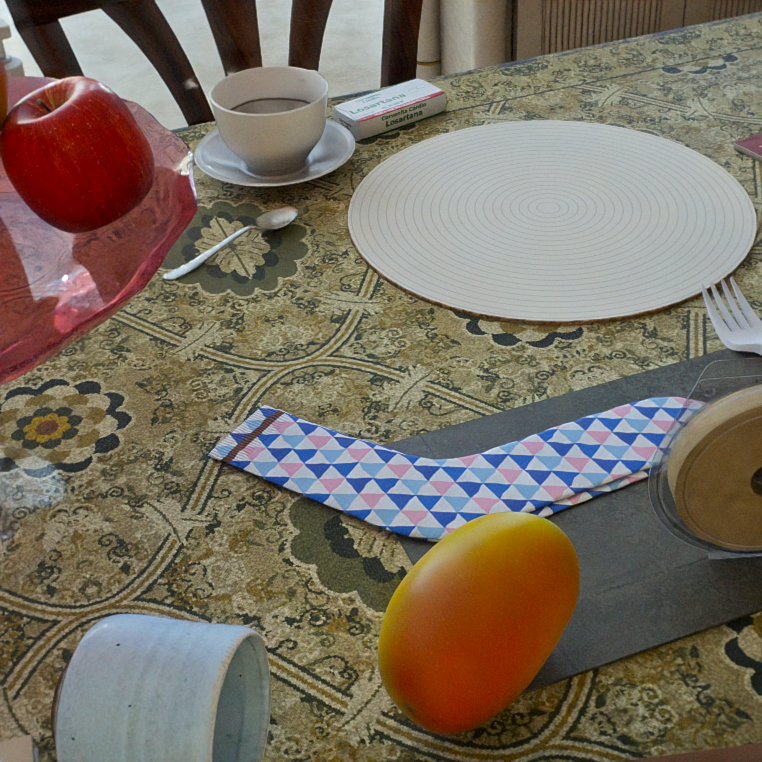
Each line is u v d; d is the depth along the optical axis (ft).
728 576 2.313
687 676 2.142
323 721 2.099
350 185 3.619
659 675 2.146
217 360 2.948
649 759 1.964
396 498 2.500
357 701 2.129
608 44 4.330
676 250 3.232
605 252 3.239
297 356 2.947
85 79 2.170
